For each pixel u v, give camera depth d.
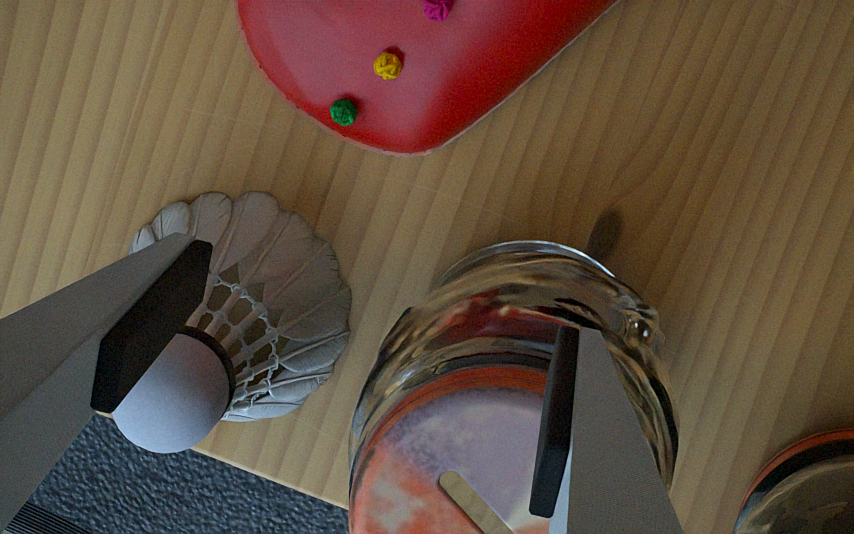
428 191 0.472
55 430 0.134
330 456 0.494
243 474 1.299
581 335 0.168
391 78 0.439
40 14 0.470
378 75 0.443
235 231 0.463
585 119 0.463
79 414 0.140
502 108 0.464
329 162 0.473
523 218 0.471
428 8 0.428
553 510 0.142
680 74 0.457
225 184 0.477
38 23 0.471
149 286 0.156
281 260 0.462
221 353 0.423
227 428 0.495
